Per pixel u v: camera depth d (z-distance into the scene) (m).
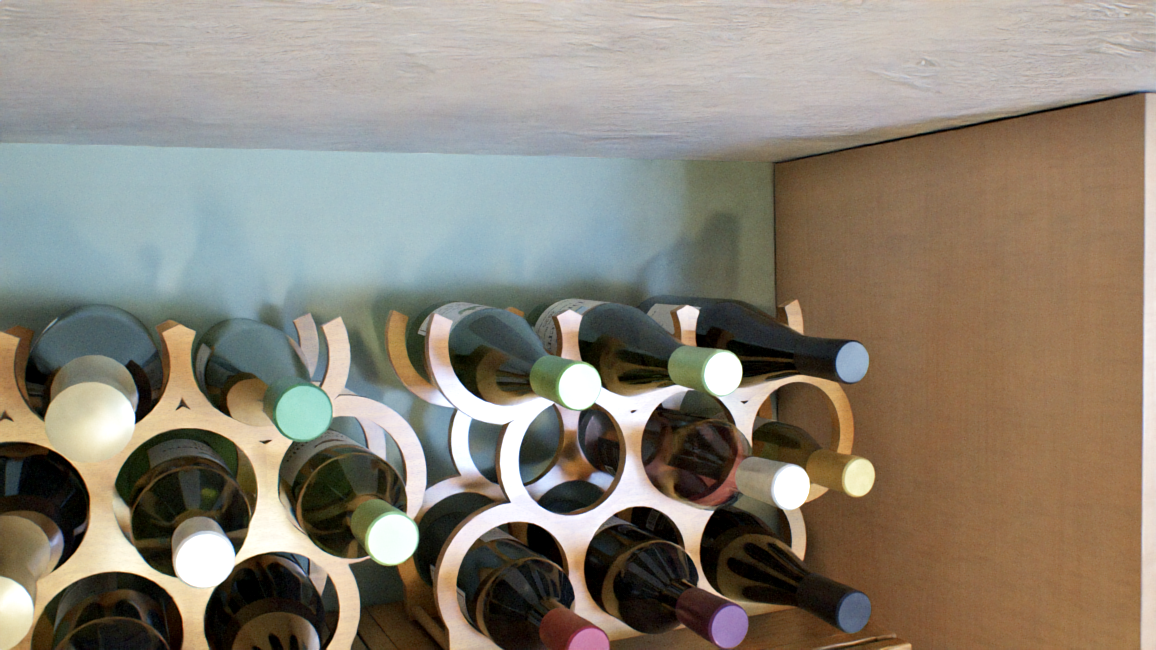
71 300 0.868
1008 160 0.839
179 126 0.781
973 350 0.883
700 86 0.672
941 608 0.933
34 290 0.857
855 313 1.022
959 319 0.896
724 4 0.470
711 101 0.731
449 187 0.994
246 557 0.745
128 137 0.831
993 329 0.862
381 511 0.640
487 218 1.010
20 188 0.849
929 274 0.926
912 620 0.968
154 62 0.559
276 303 0.934
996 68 0.637
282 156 0.931
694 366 0.736
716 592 0.904
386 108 0.725
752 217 1.131
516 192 1.021
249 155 0.920
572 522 0.846
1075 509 0.796
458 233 0.999
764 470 0.765
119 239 0.881
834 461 0.864
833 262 1.049
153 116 0.733
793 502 0.756
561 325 0.834
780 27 0.516
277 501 0.752
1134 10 0.501
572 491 1.060
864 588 1.029
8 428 0.681
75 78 0.596
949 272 0.904
